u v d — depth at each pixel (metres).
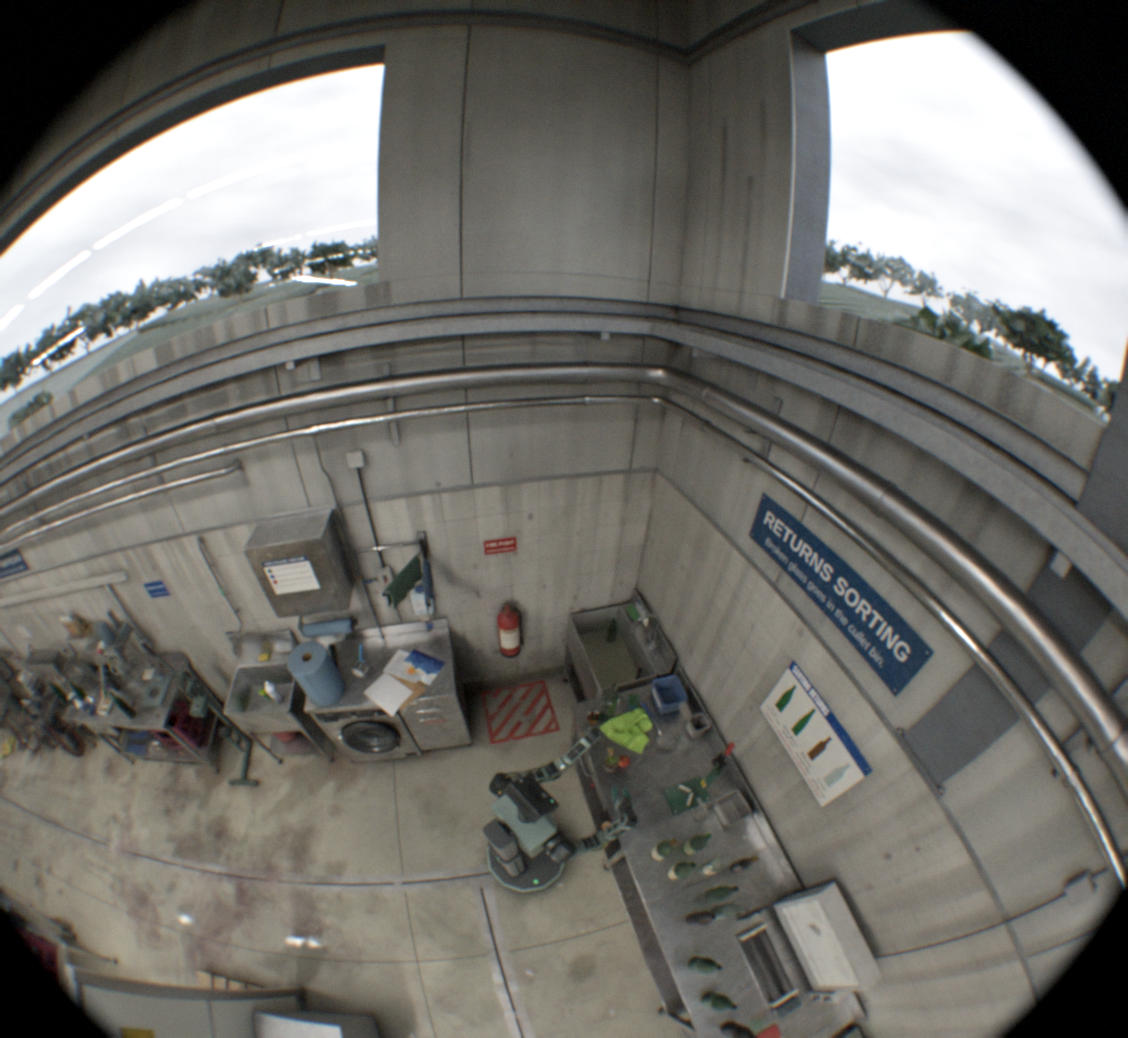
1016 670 0.519
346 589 2.163
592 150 1.274
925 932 0.517
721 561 1.984
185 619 2.122
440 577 2.577
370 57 0.716
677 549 2.425
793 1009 0.695
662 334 1.571
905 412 0.624
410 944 1.582
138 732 2.106
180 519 1.737
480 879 2.051
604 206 1.483
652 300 1.852
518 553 2.636
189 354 1.279
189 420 1.466
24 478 0.958
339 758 2.688
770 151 0.898
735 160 1.088
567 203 1.442
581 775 2.587
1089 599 0.309
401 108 0.929
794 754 1.468
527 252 1.564
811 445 1.133
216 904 1.356
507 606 2.733
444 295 1.596
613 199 1.465
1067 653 0.329
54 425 0.981
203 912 1.248
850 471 0.990
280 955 1.238
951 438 0.522
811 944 0.911
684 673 2.497
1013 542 0.552
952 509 0.745
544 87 1.000
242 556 2.034
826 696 1.301
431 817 2.403
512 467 2.257
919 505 0.789
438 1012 1.193
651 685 2.486
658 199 1.493
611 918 1.837
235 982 0.855
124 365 1.107
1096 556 0.217
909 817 0.805
